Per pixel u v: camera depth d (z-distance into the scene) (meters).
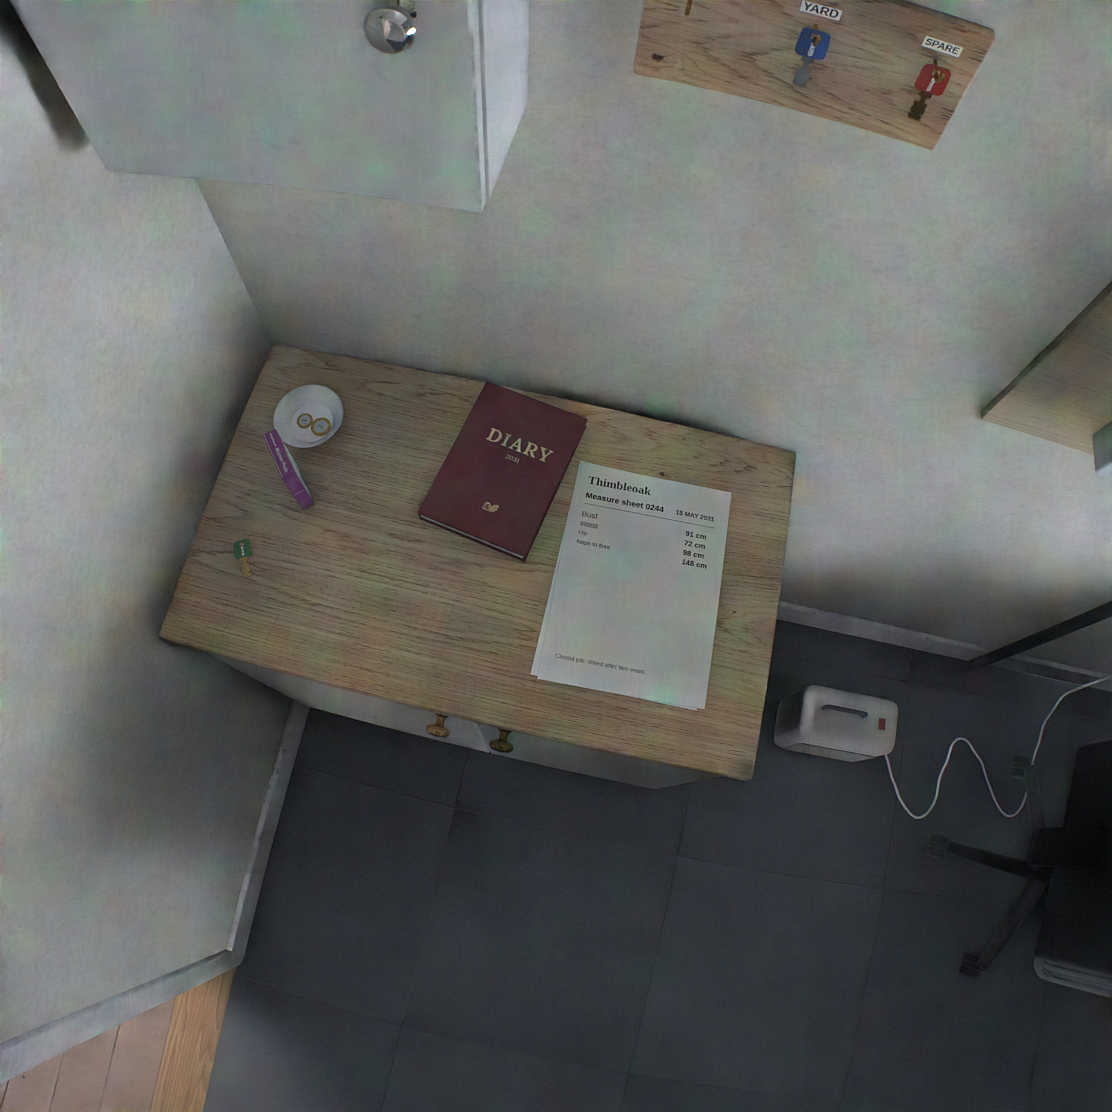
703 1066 1.463
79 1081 1.379
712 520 1.020
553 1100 1.431
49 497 0.694
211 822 1.269
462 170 0.538
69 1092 1.368
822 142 0.597
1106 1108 1.413
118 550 0.844
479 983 1.515
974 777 1.689
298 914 1.546
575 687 0.941
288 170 0.567
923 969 1.535
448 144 0.515
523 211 0.770
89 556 0.786
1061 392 0.788
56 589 0.735
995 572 1.310
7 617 0.660
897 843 1.636
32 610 0.699
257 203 0.829
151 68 0.475
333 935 1.535
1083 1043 1.466
